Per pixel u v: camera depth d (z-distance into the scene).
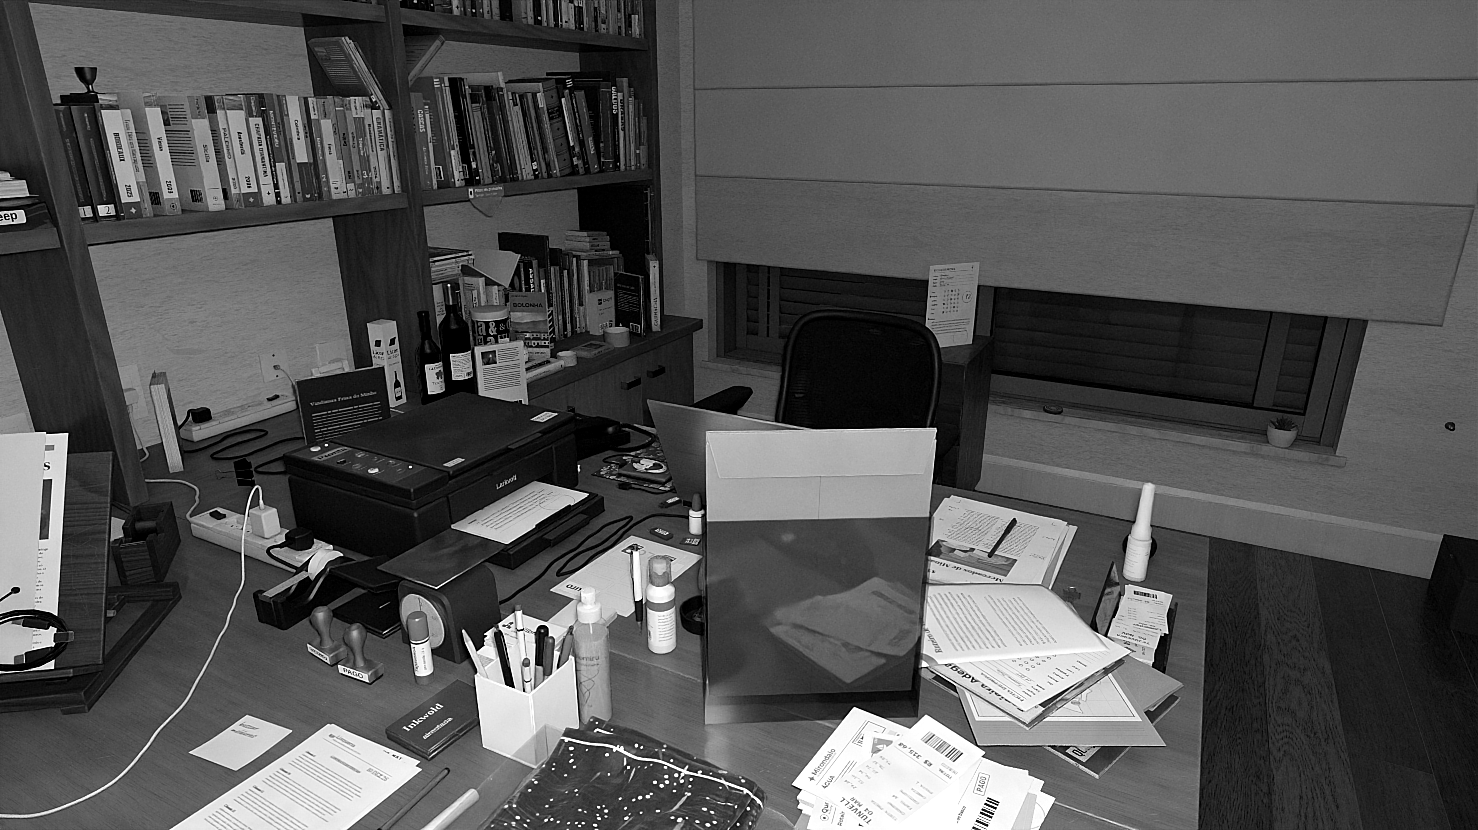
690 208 3.734
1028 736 0.973
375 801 0.925
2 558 1.082
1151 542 1.344
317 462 1.417
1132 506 3.196
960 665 1.084
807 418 2.376
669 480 1.716
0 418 1.678
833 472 0.932
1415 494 2.776
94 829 0.890
